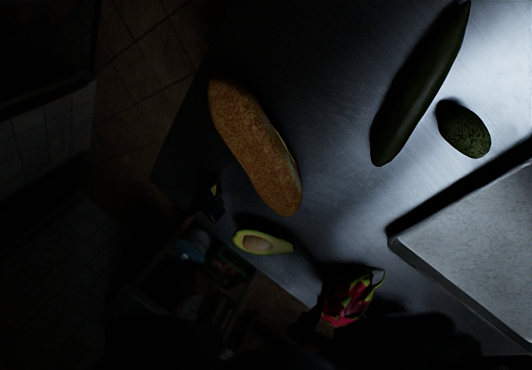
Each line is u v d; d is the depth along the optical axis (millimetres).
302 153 360
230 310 3302
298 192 357
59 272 2450
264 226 469
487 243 325
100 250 2774
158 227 2645
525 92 215
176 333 109
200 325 133
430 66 212
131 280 2814
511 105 226
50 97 1411
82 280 2536
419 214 344
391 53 243
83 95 1660
